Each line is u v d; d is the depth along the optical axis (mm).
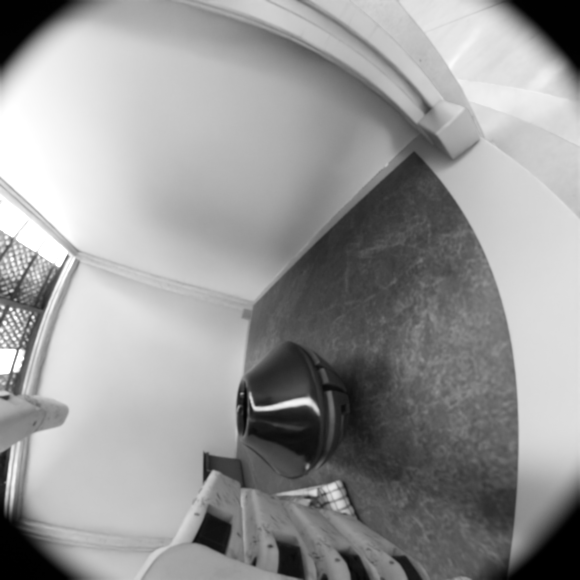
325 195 249
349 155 176
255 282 587
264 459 96
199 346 646
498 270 57
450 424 58
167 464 371
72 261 402
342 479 105
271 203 277
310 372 111
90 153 118
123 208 259
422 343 104
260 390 115
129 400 417
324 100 112
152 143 146
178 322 638
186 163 193
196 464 427
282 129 154
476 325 66
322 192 245
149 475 308
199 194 256
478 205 69
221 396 609
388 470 75
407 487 55
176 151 169
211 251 431
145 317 573
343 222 255
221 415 576
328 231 295
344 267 230
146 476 299
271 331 443
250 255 437
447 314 90
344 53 51
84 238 347
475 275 72
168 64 59
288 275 430
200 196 261
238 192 256
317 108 123
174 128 134
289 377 116
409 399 95
